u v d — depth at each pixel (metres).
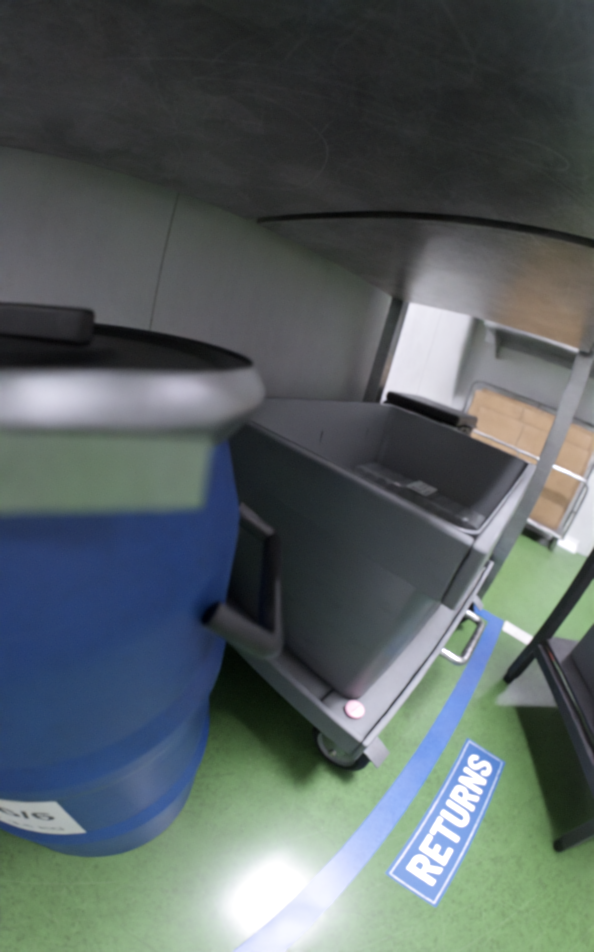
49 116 0.163
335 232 0.436
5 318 0.145
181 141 0.228
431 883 0.256
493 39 0.066
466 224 0.282
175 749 0.202
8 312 0.144
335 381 0.951
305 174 0.272
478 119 0.127
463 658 0.476
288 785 0.386
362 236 0.424
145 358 0.190
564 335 0.529
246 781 0.380
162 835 0.281
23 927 0.114
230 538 0.189
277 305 0.690
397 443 0.874
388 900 0.237
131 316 0.490
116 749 0.137
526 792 0.382
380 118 0.158
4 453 0.055
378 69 0.111
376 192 0.276
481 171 0.181
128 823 0.190
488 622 0.822
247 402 0.141
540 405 1.485
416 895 0.242
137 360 0.177
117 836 0.184
